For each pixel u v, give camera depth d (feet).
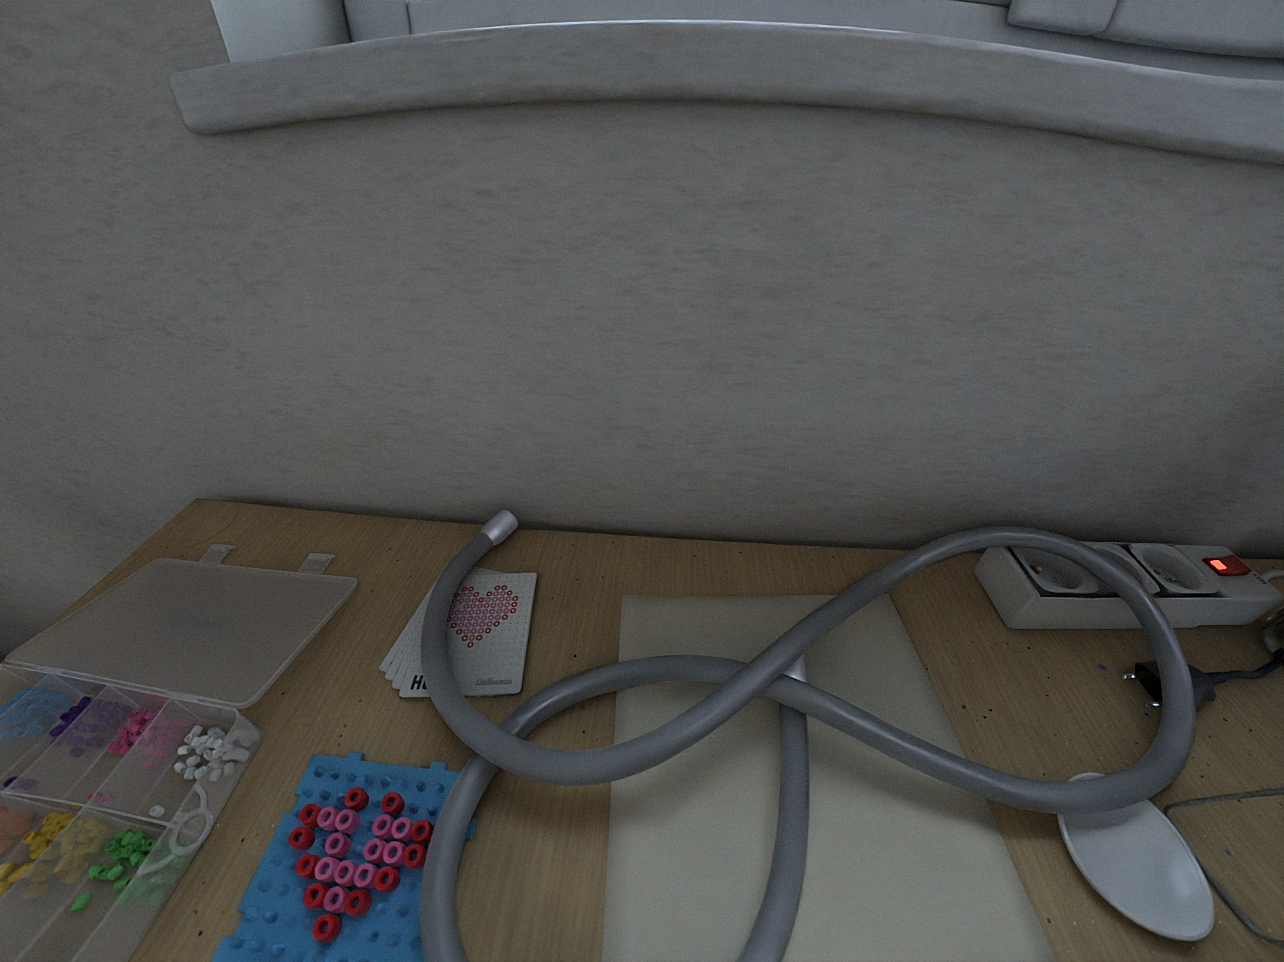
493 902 0.555
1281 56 0.726
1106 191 0.653
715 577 1.050
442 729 0.752
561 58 0.579
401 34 0.882
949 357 0.863
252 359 0.995
